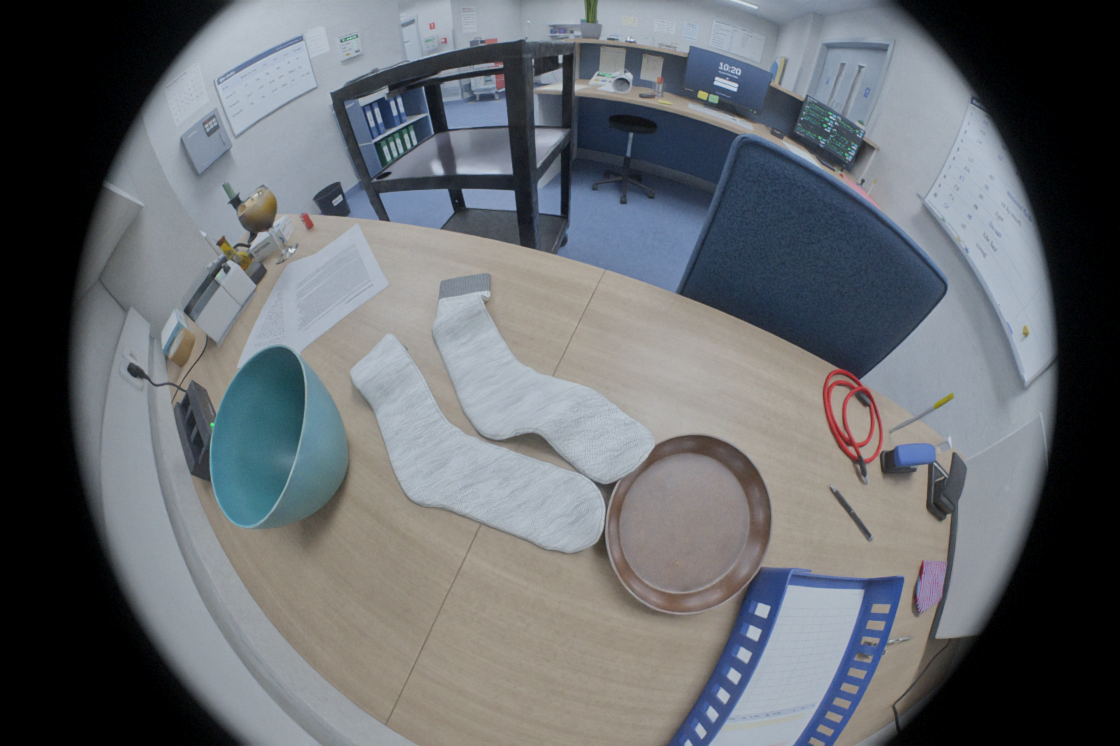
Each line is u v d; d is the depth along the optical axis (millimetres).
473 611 206
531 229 864
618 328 358
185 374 312
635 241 1591
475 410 297
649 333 356
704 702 134
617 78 1077
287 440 251
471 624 199
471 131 986
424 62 407
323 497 194
